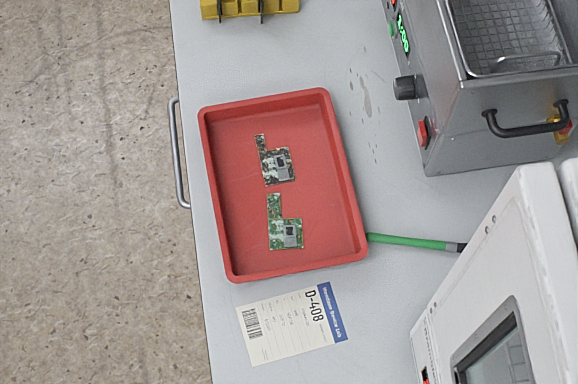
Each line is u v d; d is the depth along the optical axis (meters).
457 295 0.704
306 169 1.021
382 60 1.083
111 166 2.002
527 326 0.533
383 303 0.966
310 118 1.046
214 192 0.981
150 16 2.158
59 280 1.898
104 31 2.140
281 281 0.974
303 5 1.112
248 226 0.994
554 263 0.495
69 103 2.063
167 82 2.087
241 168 1.020
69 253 1.922
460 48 0.823
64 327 1.858
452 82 0.833
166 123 2.045
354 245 0.984
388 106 1.058
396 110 1.056
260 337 0.949
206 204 1.007
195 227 0.997
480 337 0.643
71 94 2.072
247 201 1.005
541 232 0.503
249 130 1.039
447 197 1.015
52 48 2.121
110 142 2.025
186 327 1.863
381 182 1.021
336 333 0.952
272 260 0.979
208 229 0.996
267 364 0.938
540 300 0.503
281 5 1.101
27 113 2.052
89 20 2.153
